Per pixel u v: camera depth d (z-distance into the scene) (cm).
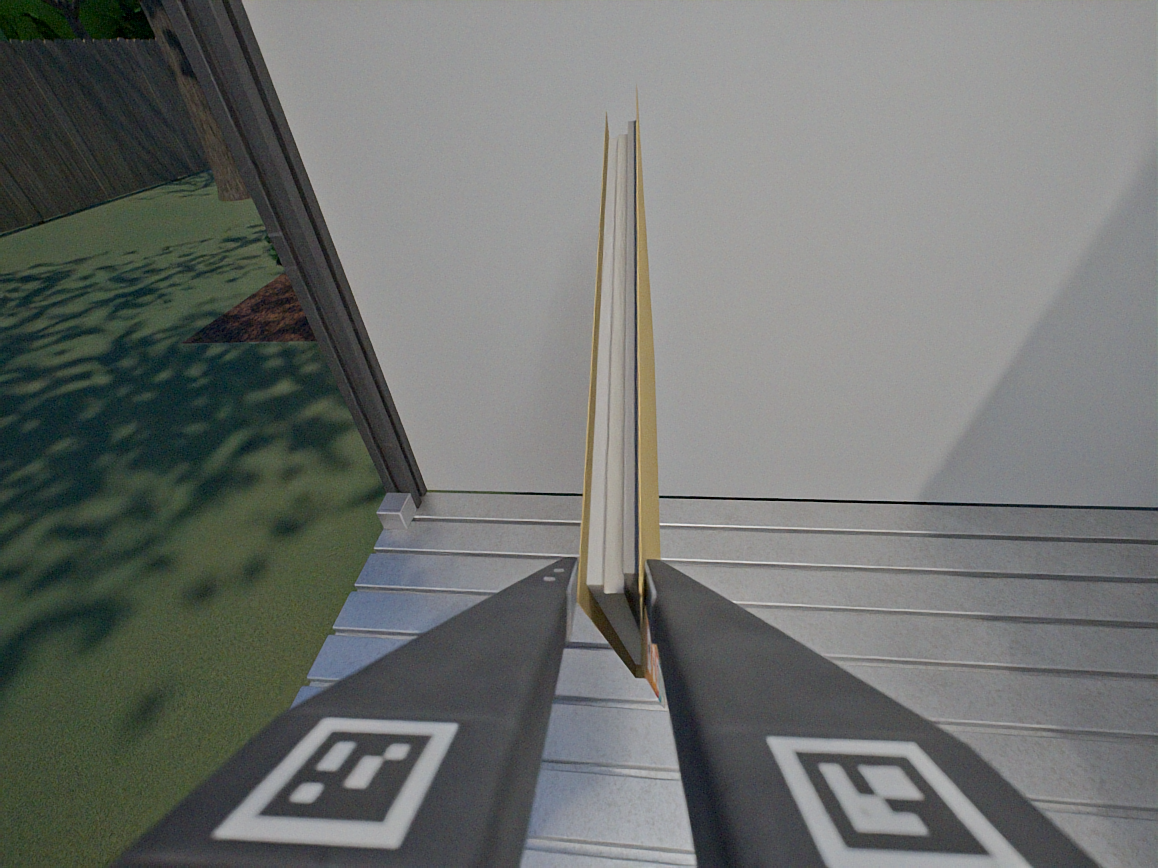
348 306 53.8
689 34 37.7
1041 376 53.7
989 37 36.3
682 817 41.7
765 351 54.6
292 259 48.2
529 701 7.2
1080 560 59.0
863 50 37.4
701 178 44.0
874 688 7.5
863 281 48.7
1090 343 50.8
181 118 794.6
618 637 24.1
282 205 44.9
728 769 5.6
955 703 47.5
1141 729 44.9
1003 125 39.7
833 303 50.4
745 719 6.5
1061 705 46.8
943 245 45.9
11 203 574.2
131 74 714.4
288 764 5.6
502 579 61.4
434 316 55.4
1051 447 59.7
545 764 46.4
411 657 8.3
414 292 53.7
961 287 48.3
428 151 44.5
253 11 39.1
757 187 44.1
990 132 40.0
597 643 54.4
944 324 50.8
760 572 60.1
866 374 55.4
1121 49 36.1
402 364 60.0
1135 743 44.2
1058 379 53.8
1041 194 42.6
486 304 53.8
